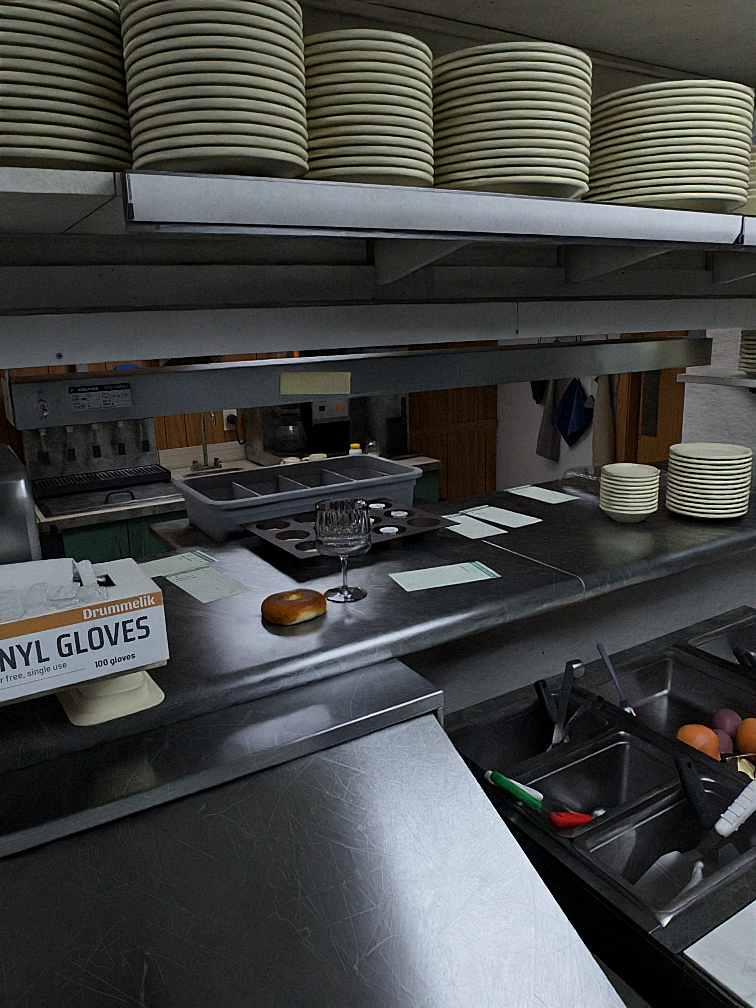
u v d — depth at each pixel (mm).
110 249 1001
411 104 819
